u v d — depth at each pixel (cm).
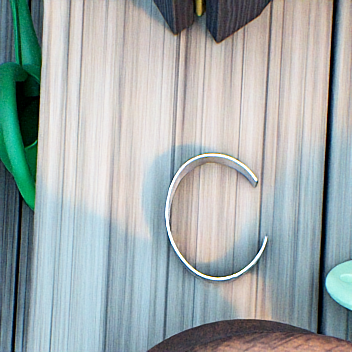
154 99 32.3
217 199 31.8
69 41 32.8
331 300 31.1
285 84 31.9
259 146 31.8
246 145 31.8
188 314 31.6
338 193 31.4
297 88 31.8
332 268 31.2
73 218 32.3
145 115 32.3
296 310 31.2
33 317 32.1
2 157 100.7
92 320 31.9
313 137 31.6
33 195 95.8
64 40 32.8
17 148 89.4
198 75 32.2
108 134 32.4
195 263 31.7
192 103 32.2
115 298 31.9
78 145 32.5
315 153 31.6
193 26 32.4
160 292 31.7
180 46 32.4
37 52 105.4
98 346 31.8
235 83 32.1
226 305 31.5
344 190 31.4
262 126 31.8
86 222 32.2
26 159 91.1
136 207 32.1
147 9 32.6
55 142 32.6
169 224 31.7
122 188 32.2
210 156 30.9
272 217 31.6
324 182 32.7
